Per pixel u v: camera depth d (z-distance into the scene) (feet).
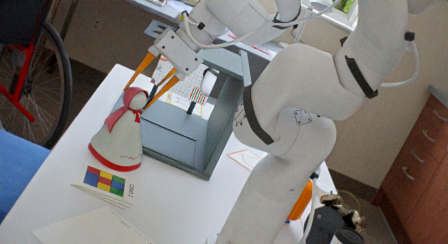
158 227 3.273
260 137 2.860
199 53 4.245
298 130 2.921
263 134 2.846
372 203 12.329
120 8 11.085
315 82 2.664
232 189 4.208
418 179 10.671
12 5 6.481
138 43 11.303
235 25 3.439
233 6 3.367
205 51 4.391
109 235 2.961
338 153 12.061
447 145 10.103
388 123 11.870
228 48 7.741
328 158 12.093
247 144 2.941
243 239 3.138
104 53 11.355
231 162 4.681
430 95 11.615
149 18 11.154
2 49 7.914
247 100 2.878
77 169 3.459
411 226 10.153
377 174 12.227
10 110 8.871
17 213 2.750
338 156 12.082
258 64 7.851
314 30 11.260
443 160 10.027
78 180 3.316
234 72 4.183
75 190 3.226
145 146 4.107
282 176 3.029
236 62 4.511
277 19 3.239
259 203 3.076
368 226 11.063
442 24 11.229
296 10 3.245
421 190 10.373
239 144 5.151
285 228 3.983
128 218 3.216
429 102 11.536
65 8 11.064
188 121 5.002
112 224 3.073
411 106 11.761
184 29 3.616
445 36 11.306
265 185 3.054
